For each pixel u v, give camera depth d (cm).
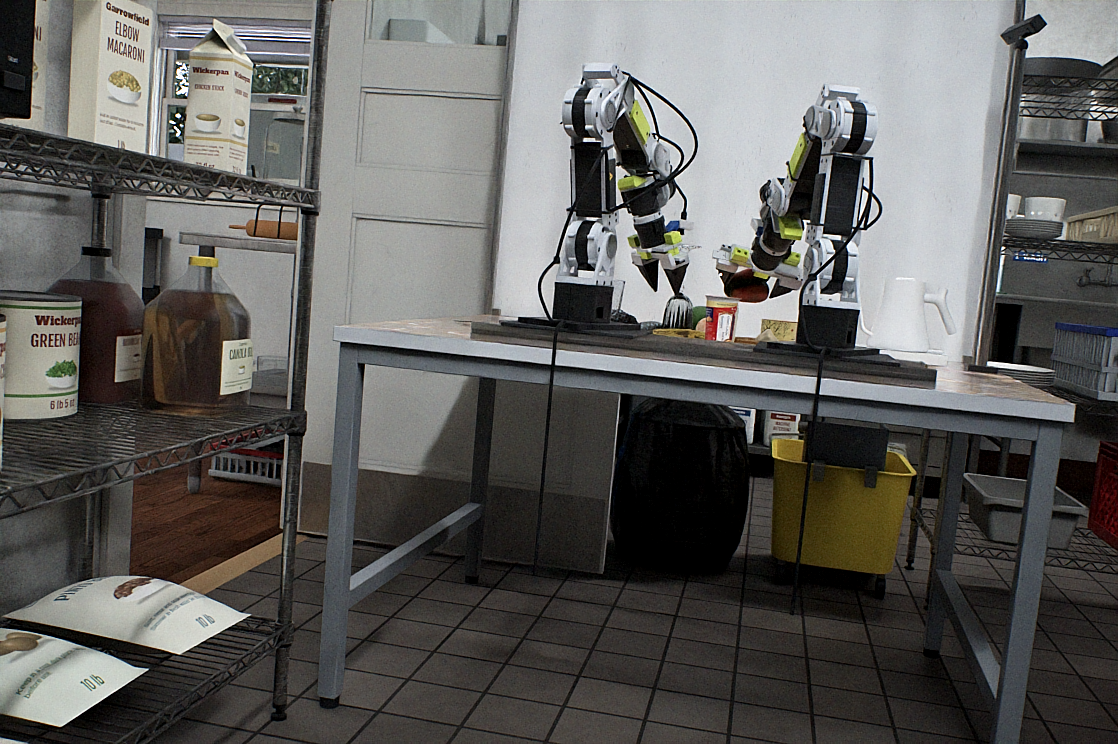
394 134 284.0
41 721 128.0
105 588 164.1
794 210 187.5
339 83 284.3
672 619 254.3
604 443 279.7
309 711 185.7
